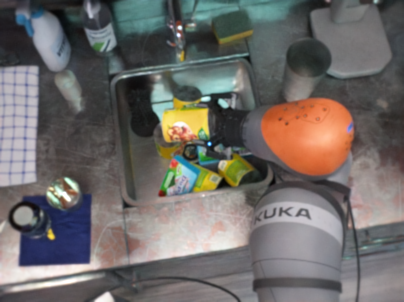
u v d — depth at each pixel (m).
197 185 1.320
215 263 1.530
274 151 0.884
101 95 1.283
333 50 1.293
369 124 1.257
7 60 1.308
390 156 1.229
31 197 1.193
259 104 1.277
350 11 1.264
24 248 1.154
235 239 1.162
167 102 1.482
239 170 1.303
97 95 1.283
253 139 0.924
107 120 1.261
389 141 1.242
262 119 0.911
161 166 1.417
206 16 1.362
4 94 1.269
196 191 1.327
